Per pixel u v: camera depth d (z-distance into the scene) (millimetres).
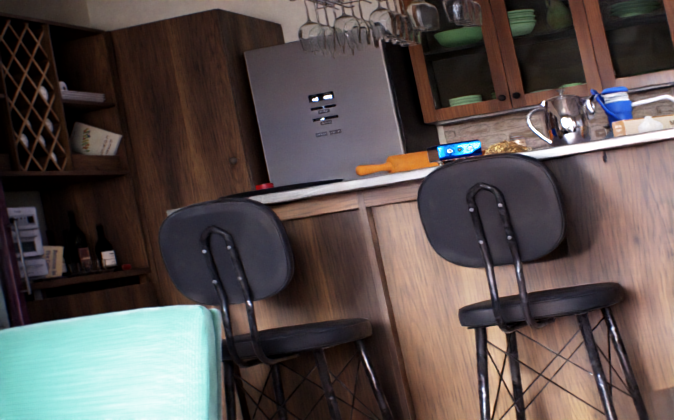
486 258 3648
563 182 4115
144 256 6643
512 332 4034
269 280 3776
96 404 2996
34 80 6082
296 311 4352
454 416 4255
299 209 4288
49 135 6075
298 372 4356
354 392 3990
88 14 7612
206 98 6605
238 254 3778
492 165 3597
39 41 6116
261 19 7111
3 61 5863
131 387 2974
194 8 7482
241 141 6573
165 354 2975
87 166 6343
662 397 180
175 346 2978
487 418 3771
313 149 6647
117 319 3061
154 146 6668
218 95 6591
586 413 4170
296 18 7362
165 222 3813
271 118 6687
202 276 3826
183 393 2938
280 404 4207
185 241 3810
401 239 4275
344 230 4312
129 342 3012
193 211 3778
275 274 3766
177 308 3027
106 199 6677
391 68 6647
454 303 4246
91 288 6204
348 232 4309
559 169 4117
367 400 4312
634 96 6998
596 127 7042
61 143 6162
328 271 4326
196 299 3852
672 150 4046
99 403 2993
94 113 6679
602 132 7032
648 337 4075
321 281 4332
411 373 4280
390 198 4226
